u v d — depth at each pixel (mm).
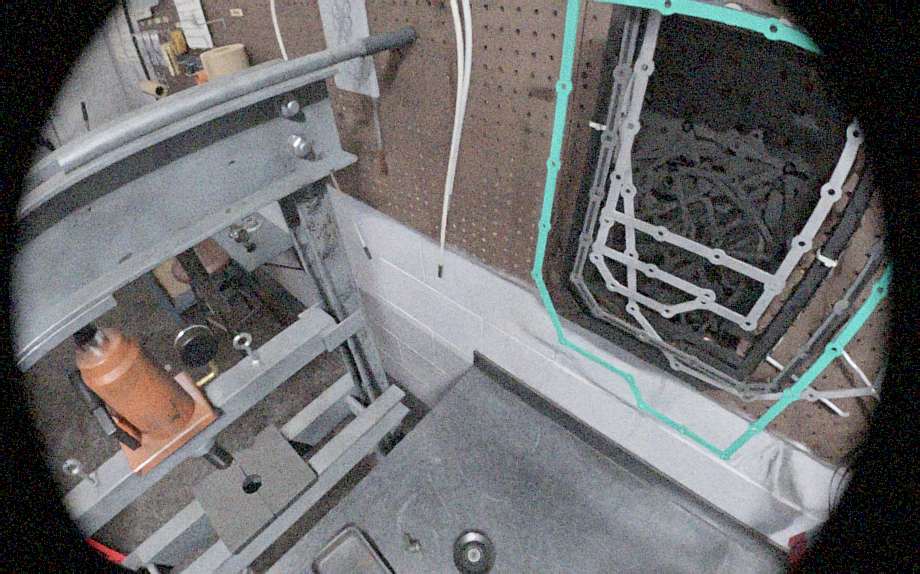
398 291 1207
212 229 457
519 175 592
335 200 1144
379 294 1335
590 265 512
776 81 299
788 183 302
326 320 774
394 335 1466
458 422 1001
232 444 1903
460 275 918
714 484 718
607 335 550
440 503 860
